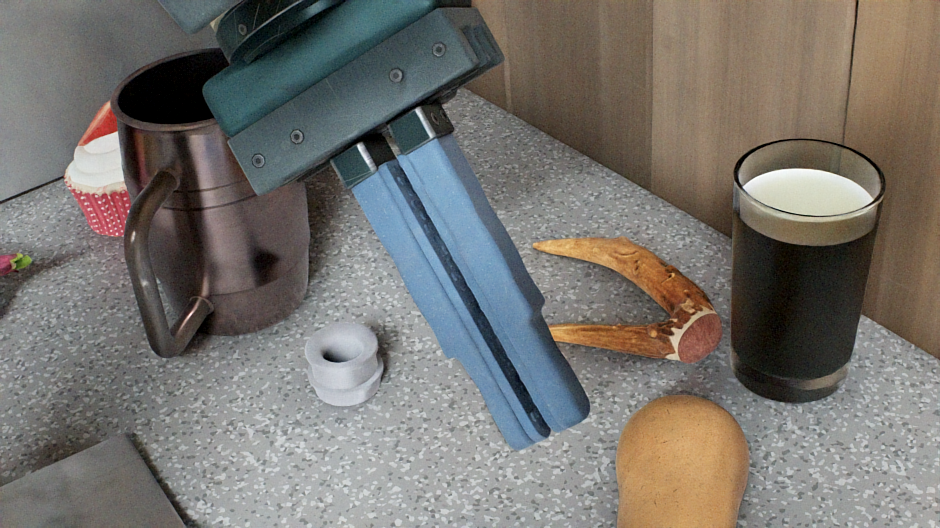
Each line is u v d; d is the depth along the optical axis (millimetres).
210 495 573
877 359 623
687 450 504
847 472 559
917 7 545
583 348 646
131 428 614
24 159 801
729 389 612
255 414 618
